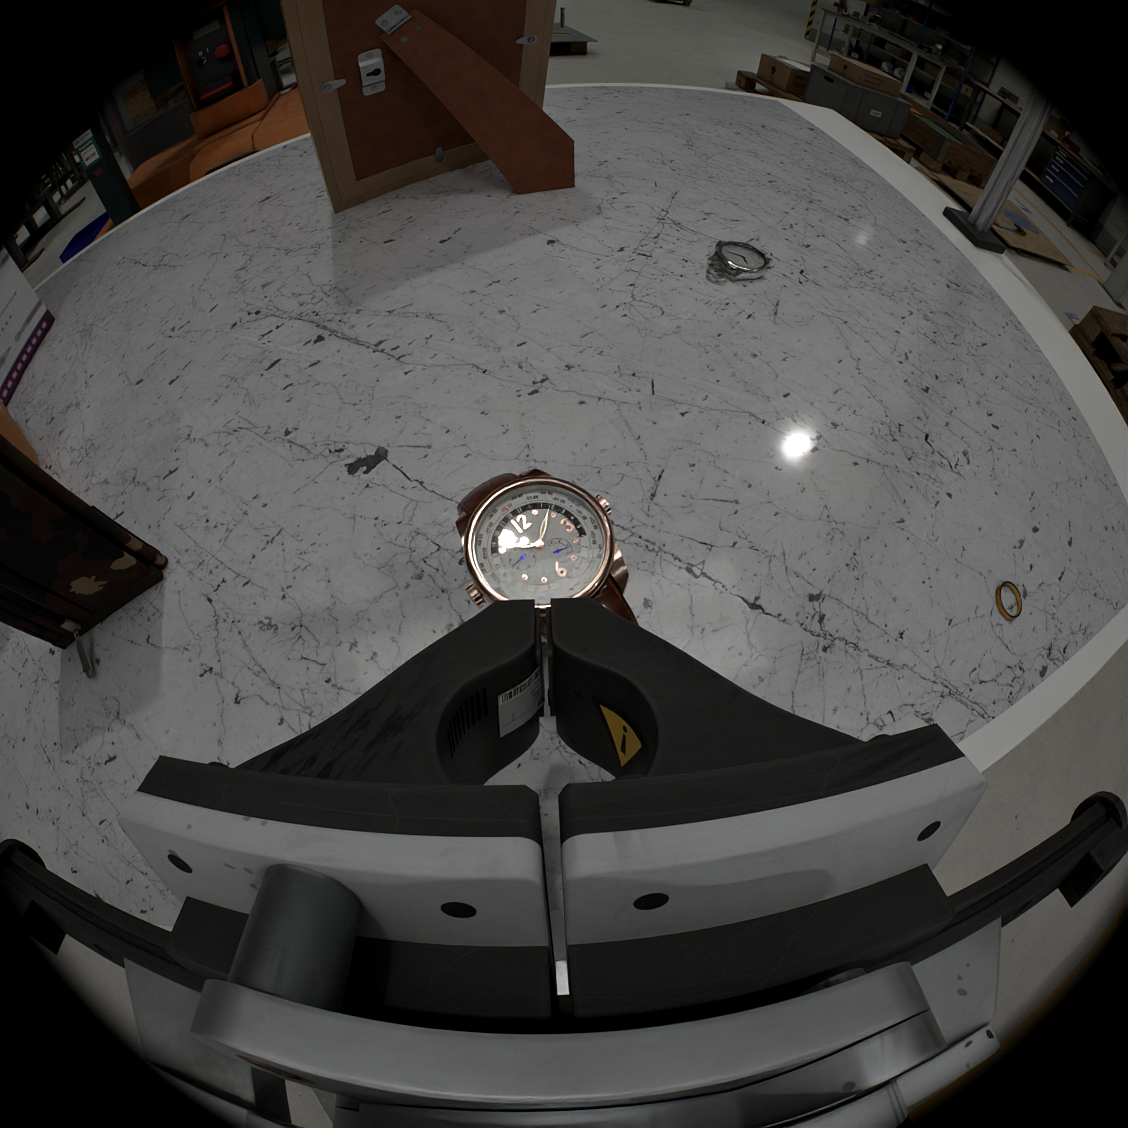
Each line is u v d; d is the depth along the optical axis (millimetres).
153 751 158
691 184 310
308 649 179
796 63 2099
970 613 188
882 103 1801
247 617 183
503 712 83
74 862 129
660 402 224
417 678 76
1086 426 245
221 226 306
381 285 257
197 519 199
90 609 166
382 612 185
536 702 91
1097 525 211
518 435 216
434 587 190
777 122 399
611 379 229
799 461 215
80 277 312
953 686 176
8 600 121
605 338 239
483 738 81
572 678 85
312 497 203
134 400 230
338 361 233
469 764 78
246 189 333
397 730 63
